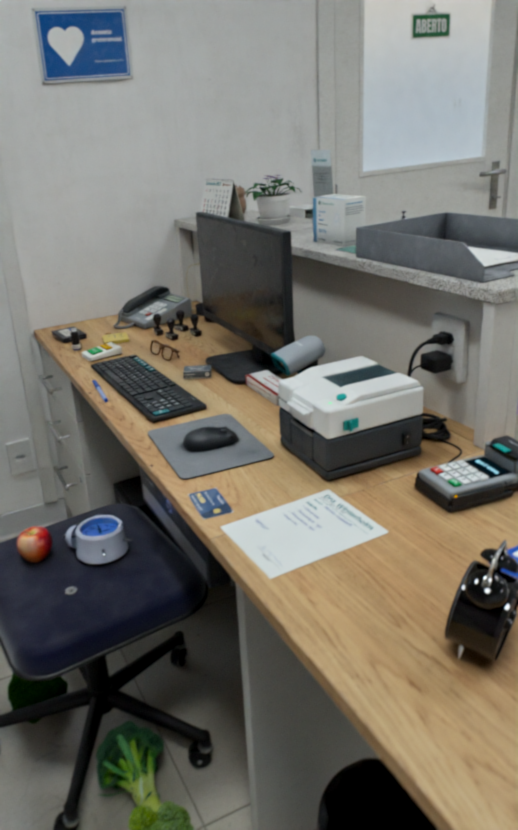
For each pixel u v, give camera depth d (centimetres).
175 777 146.4
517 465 104.7
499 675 73.0
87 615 129.9
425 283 124.7
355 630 81.2
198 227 180.8
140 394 157.2
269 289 147.2
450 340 126.6
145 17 210.7
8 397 228.5
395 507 105.5
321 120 243.4
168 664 177.5
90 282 228.2
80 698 155.7
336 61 240.5
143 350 193.0
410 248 128.9
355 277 153.0
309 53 235.6
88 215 221.4
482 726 67.2
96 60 207.8
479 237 144.2
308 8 230.7
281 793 125.8
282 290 141.5
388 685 73.0
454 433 127.4
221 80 226.0
